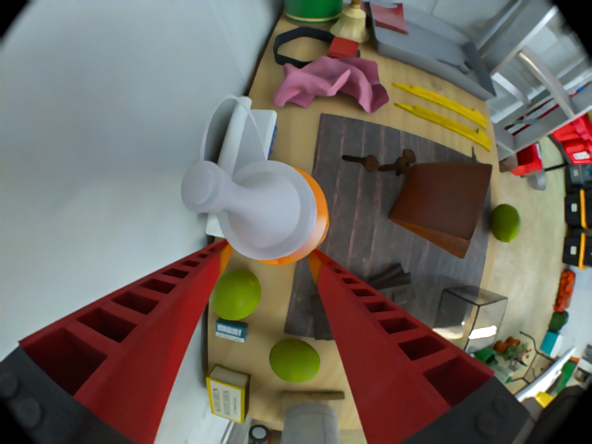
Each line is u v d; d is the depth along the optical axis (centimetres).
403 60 20.9
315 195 8.3
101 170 7.9
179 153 16.0
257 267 23.1
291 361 16.8
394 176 21.6
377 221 21.7
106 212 8.9
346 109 22.6
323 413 17.6
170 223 16.7
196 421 19.7
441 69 18.6
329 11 19.7
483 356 65.3
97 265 8.2
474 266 19.7
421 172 18.6
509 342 72.7
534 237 78.9
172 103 12.7
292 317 22.3
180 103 13.7
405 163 21.3
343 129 22.4
